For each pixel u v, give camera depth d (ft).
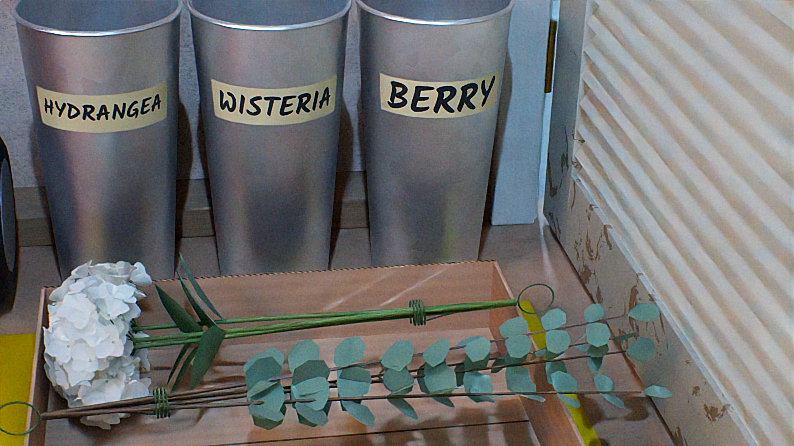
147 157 4.806
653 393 4.062
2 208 4.799
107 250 4.922
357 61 5.654
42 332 4.409
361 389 3.961
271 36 4.610
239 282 4.708
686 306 4.254
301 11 5.109
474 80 4.843
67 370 4.147
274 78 4.689
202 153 5.719
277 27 4.592
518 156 5.601
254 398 3.924
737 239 3.900
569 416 4.017
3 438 4.337
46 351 4.333
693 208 4.150
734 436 3.895
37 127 4.803
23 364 4.713
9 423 4.409
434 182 5.006
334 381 4.050
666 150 4.425
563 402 4.080
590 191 5.182
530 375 4.412
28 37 4.592
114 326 4.066
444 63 4.768
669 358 4.374
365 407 3.969
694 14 4.081
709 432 4.077
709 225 4.042
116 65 4.575
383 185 5.091
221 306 4.738
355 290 4.800
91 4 5.002
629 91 4.678
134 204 4.862
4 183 4.888
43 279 5.239
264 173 4.874
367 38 4.862
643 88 4.609
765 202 3.675
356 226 5.671
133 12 5.016
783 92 3.530
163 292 4.372
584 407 4.578
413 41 4.735
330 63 4.781
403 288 4.829
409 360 3.961
